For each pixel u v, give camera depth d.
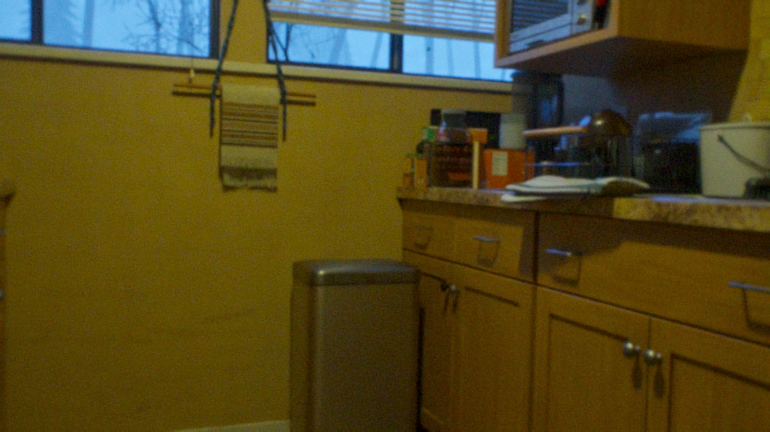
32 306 2.259
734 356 1.256
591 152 1.956
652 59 2.166
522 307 1.898
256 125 2.418
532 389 1.874
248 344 2.506
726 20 1.947
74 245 2.292
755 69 1.959
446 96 2.722
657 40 1.877
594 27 1.972
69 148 2.271
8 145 2.211
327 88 2.556
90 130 2.290
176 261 2.405
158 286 2.389
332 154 2.576
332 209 2.587
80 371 2.318
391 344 2.337
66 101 2.261
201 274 2.437
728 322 1.268
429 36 2.668
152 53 2.395
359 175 2.616
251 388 2.518
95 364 2.333
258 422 2.534
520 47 2.303
